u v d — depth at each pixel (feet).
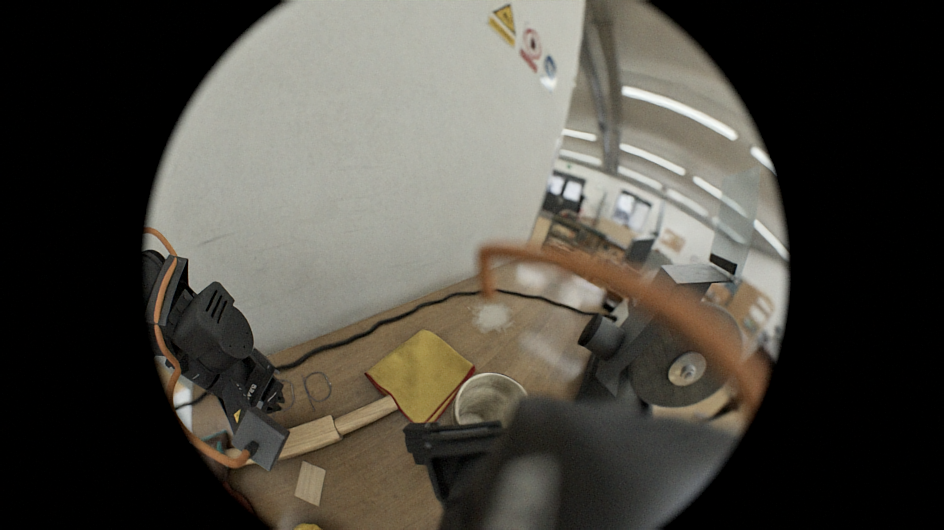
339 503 0.249
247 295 0.684
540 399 0.185
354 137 0.830
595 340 0.877
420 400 0.811
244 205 0.514
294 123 0.523
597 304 2.058
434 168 1.385
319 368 0.787
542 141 2.275
